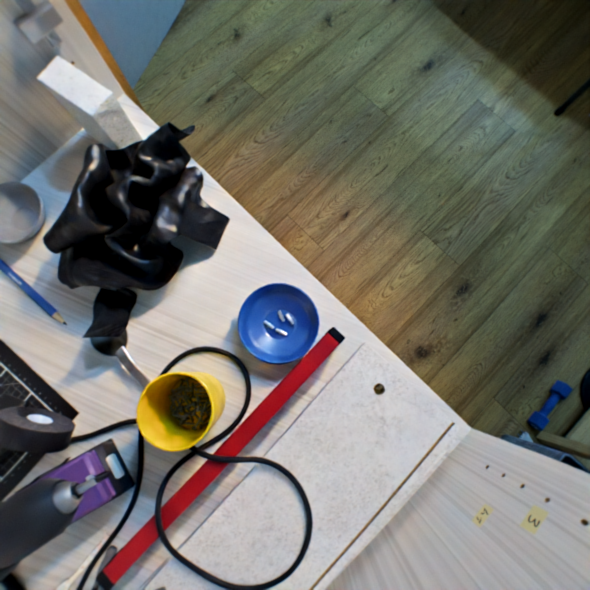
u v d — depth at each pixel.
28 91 0.456
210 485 0.470
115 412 0.483
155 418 0.429
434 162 1.405
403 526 0.431
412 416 0.456
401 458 0.448
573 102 1.450
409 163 1.404
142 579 0.451
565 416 1.260
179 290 0.509
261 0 1.516
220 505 0.438
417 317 1.312
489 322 1.310
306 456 0.447
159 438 0.405
